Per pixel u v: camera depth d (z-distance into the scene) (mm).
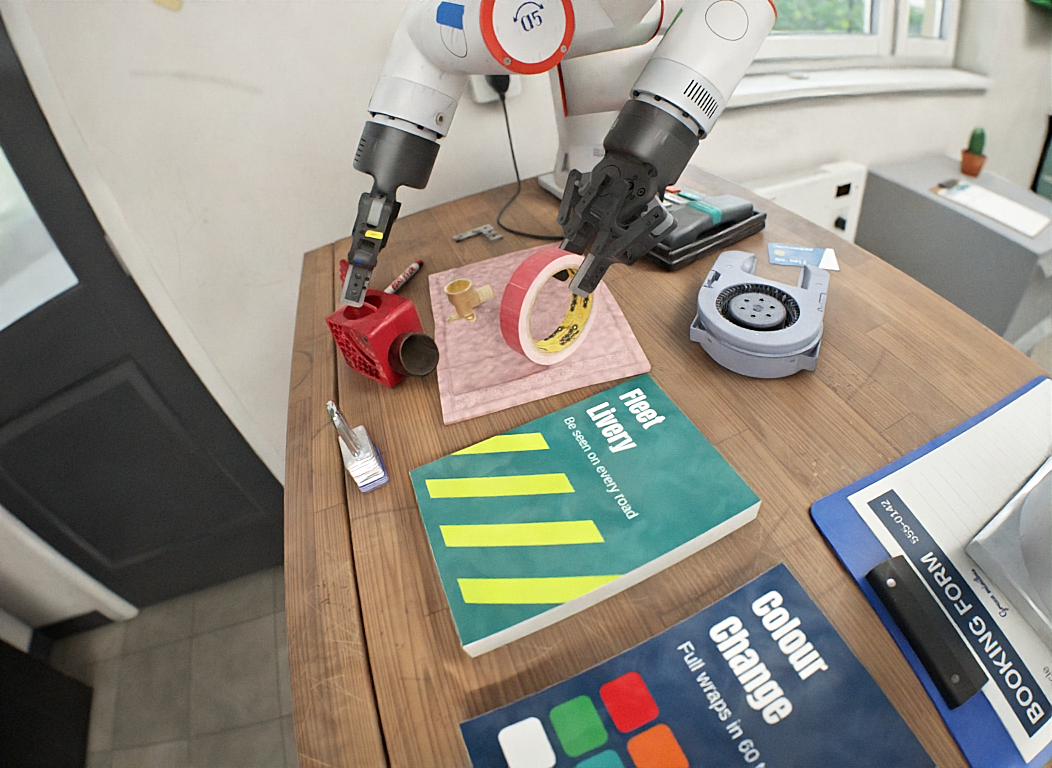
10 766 655
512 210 765
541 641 276
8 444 827
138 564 1198
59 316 738
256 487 1185
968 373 353
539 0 278
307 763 232
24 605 1100
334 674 275
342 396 485
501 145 869
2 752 656
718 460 323
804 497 310
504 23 276
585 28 315
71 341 777
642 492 317
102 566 1150
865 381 374
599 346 464
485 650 273
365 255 401
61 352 778
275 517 1273
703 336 425
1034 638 187
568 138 689
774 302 420
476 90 749
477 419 427
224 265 818
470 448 373
